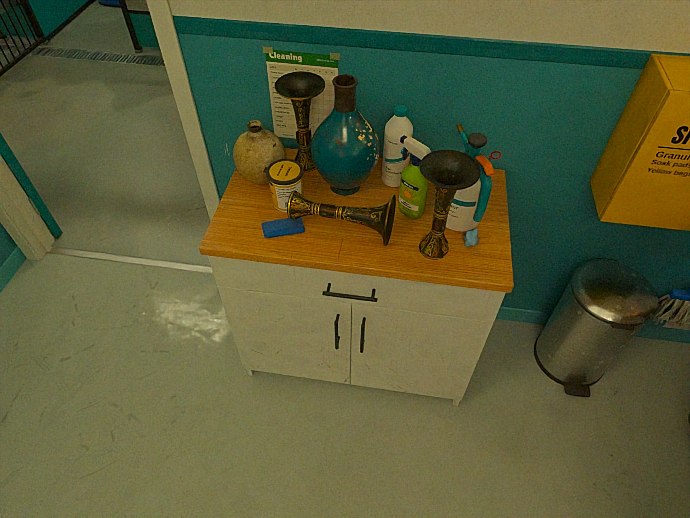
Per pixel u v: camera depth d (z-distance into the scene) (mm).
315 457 1808
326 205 1360
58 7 3909
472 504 1707
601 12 1210
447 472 1775
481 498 1719
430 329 1531
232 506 1702
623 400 1952
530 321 2175
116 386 1988
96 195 2714
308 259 1342
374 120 1539
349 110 1305
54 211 2633
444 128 1522
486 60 1343
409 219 1440
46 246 2421
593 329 1704
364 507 1700
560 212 1698
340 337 1649
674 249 1743
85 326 2170
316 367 1834
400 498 1719
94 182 2783
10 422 1892
